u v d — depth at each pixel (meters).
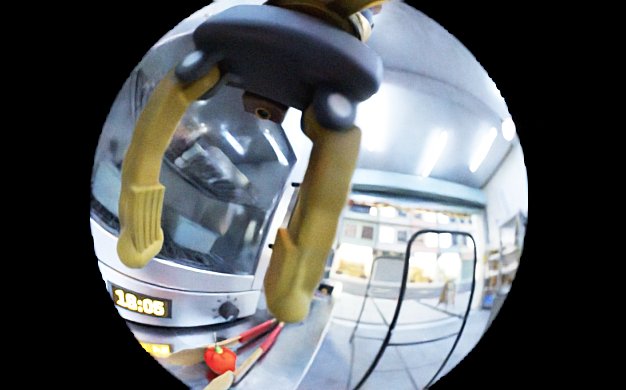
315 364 0.532
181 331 0.053
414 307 2.112
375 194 2.565
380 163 2.610
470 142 0.945
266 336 0.154
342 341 0.977
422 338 0.612
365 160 2.698
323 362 0.567
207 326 0.104
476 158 1.034
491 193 0.919
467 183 1.659
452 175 1.827
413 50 0.451
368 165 2.800
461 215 1.894
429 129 1.395
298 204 0.056
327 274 2.077
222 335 0.103
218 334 0.100
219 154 0.194
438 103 0.917
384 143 2.122
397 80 0.940
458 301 1.308
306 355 0.120
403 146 1.982
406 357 0.383
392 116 1.577
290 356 0.111
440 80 0.581
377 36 0.521
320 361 0.581
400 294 0.352
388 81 1.017
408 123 1.537
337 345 0.884
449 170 1.786
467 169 1.407
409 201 2.239
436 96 0.847
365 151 2.476
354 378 0.305
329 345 0.881
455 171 1.691
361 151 2.514
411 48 0.441
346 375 0.361
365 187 2.559
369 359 0.549
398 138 1.888
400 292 0.358
